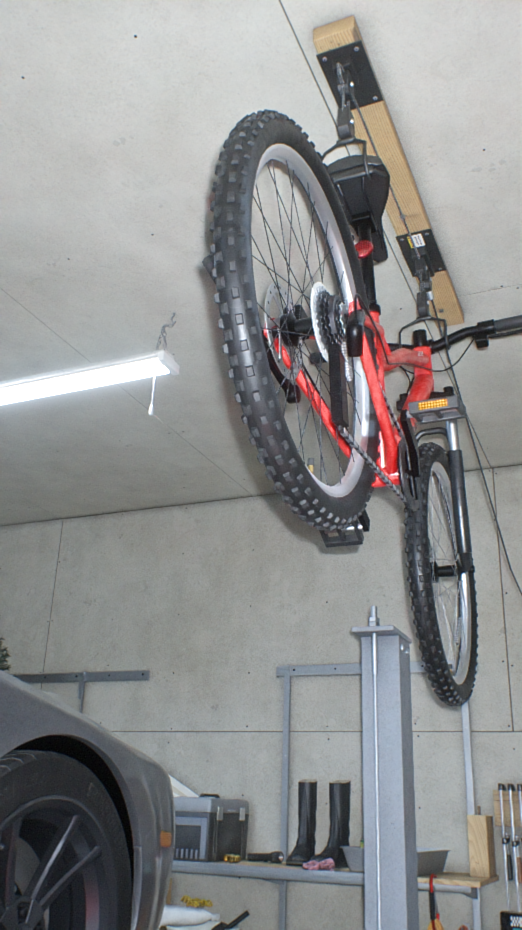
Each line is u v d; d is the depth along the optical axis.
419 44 1.769
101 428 3.645
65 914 1.814
